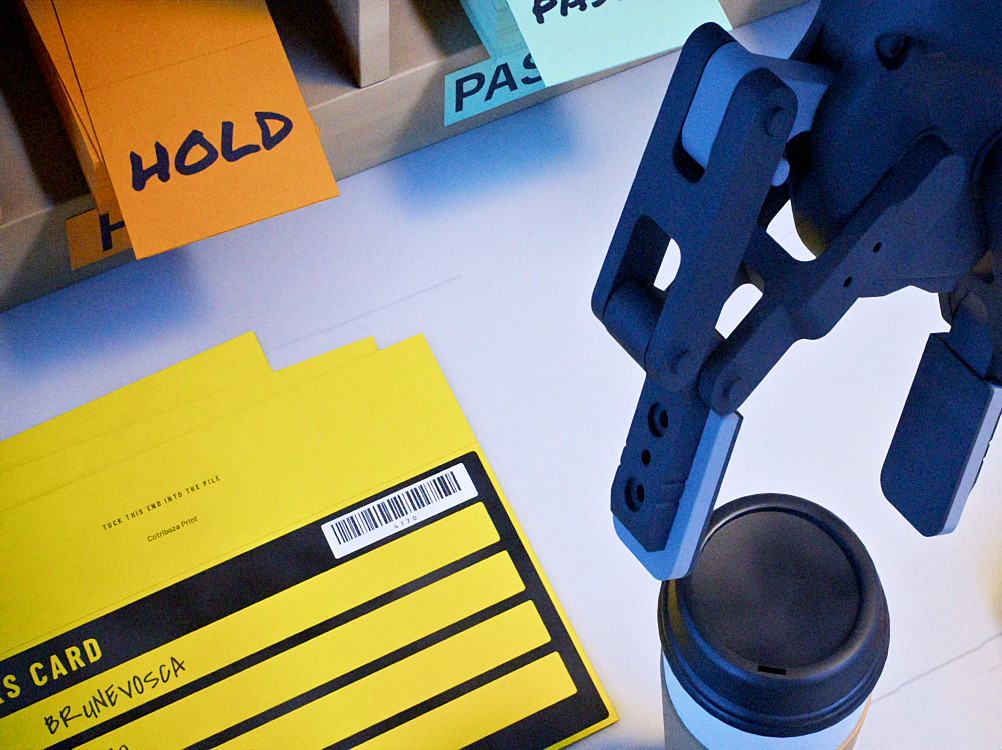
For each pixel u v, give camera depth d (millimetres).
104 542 856
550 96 971
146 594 846
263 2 908
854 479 888
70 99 881
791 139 554
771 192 570
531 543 867
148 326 907
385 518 867
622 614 854
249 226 933
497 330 914
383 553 860
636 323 540
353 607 848
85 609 842
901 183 549
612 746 827
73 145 895
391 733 824
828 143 540
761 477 886
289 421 886
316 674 834
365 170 950
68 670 829
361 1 893
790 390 907
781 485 885
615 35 900
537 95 968
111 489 867
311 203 861
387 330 911
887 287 574
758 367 555
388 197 943
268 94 885
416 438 885
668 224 533
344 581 853
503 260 931
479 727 826
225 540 859
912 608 861
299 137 876
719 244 528
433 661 839
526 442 889
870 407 904
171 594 847
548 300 922
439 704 830
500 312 918
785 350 558
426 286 923
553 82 887
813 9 1005
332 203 941
